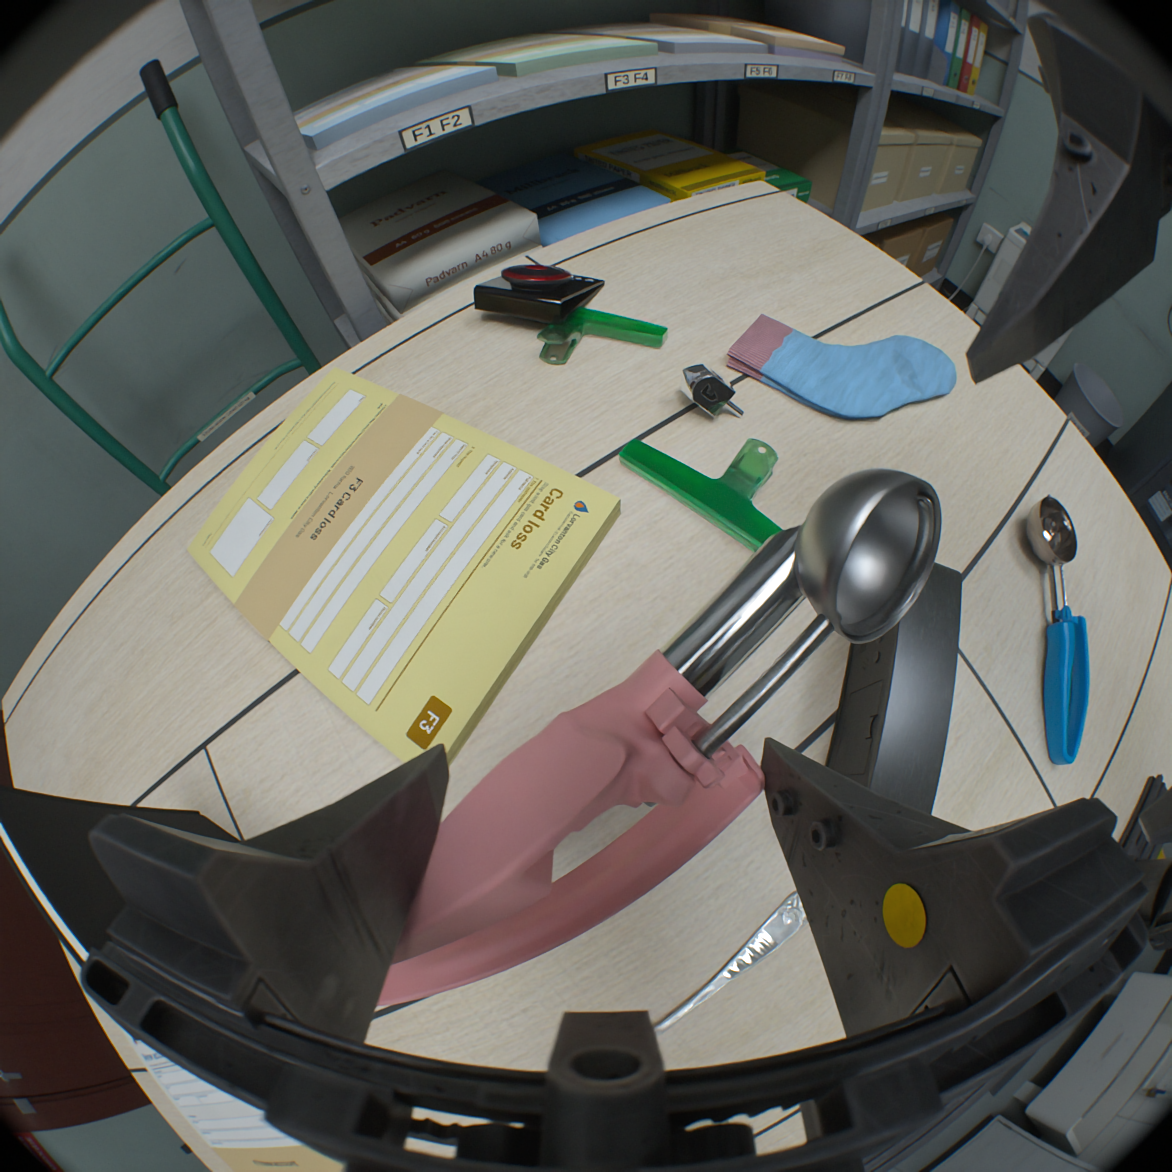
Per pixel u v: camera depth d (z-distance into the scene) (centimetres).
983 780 25.8
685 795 9.6
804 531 10.0
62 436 55.6
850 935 6.9
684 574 32.9
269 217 58.8
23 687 34.1
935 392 35.8
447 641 30.4
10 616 63.3
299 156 27.2
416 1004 23.9
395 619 31.2
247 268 48.5
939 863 5.1
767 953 23.7
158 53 17.7
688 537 33.8
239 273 63.3
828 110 68.4
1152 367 74.3
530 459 34.6
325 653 30.7
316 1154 15.7
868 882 6.7
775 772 10.7
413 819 9.8
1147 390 81.4
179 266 53.6
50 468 56.8
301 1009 5.2
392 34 40.7
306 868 6.3
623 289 43.6
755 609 10.6
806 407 37.2
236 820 28.8
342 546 33.4
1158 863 14.0
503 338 42.1
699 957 24.3
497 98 32.5
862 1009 5.9
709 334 40.6
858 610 11.1
